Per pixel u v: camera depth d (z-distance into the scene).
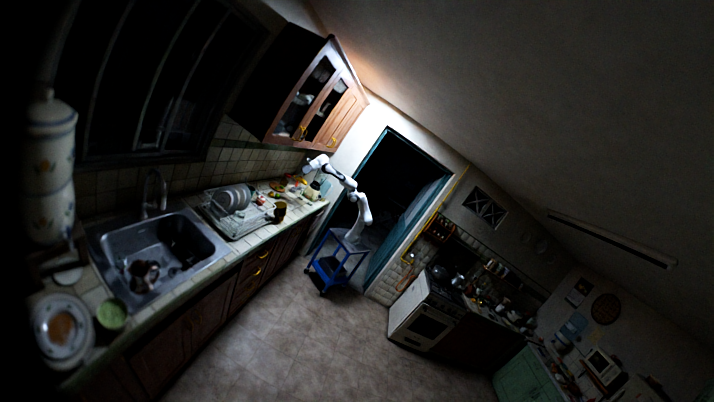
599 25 0.236
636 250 0.874
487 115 1.053
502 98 0.802
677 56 0.137
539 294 2.848
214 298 0.777
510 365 2.231
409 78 1.247
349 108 1.814
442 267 2.520
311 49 0.853
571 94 0.488
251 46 0.755
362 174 5.664
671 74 0.174
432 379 1.913
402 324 2.092
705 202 0.252
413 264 2.613
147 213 0.535
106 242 0.292
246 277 1.141
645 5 0.122
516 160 1.341
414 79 1.216
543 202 1.703
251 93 0.875
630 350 1.254
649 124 0.317
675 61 0.148
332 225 3.925
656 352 0.957
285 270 2.105
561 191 1.193
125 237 0.396
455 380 2.058
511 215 2.557
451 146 2.326
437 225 2.524
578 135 0.625
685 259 0.460
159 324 0.386
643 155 0.410
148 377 0.278
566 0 0.242
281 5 0.676
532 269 2.747
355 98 1.767
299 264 2.364
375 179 5.708
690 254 0.414
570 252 2.670
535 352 2.040
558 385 1.477
